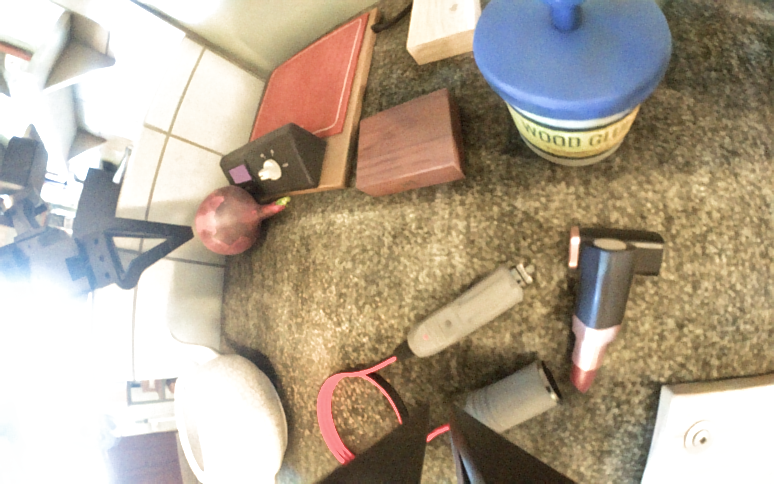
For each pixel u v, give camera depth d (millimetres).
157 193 258
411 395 150
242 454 149
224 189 235
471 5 157
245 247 252
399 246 178
